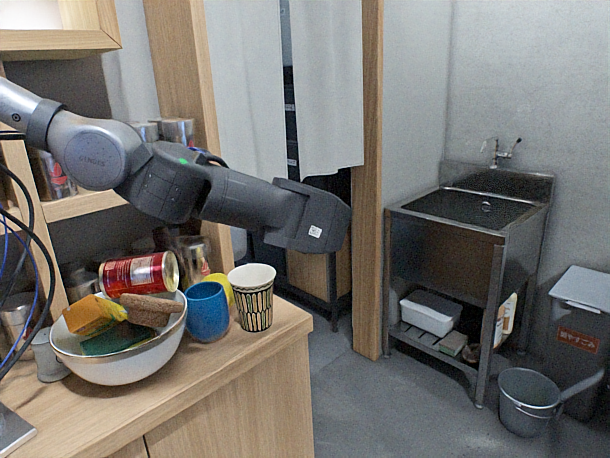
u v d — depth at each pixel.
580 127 1.361
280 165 1.158
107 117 0.893
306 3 1.110
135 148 0.420
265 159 1.125
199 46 0.787
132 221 0.983
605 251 1.404
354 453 1.307
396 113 1.454
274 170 1.152
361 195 1.519
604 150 1.329
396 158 1.515
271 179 1.154
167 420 0.636
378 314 1.655
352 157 1.363
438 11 1.501
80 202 0.700
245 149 1.039
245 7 0.985
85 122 0.389
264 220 0.479
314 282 1.952
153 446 0.628
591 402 1.327
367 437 1.362
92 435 0.551
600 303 1.237
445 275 1.405
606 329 1.221
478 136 1.626
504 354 1.713
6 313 0.675
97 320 0.620
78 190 0.722
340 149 1.338
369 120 1.400
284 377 0.811
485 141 1.478
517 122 1.505
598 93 1.299
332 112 1.227
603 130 1.316
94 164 0.389
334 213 0.530
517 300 1.689
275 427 0.825
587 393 1.322
